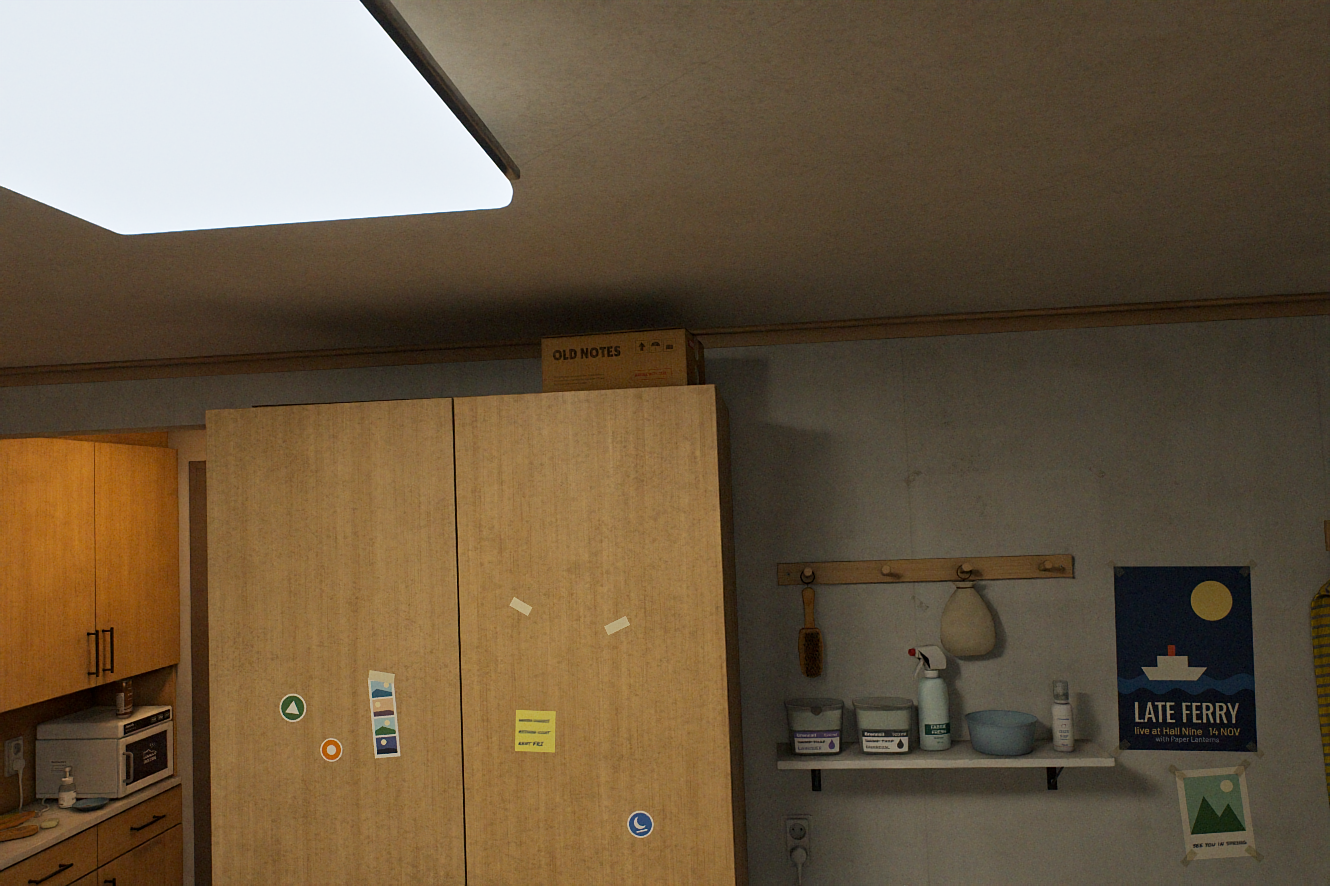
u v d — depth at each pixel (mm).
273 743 1881
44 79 757
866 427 2372
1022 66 973
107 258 1552
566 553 1837
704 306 2122
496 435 1863
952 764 2150
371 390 2512
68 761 3446
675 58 926
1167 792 2259
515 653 1839
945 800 2311
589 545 1833
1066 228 1593
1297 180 1382
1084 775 2280
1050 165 1277
